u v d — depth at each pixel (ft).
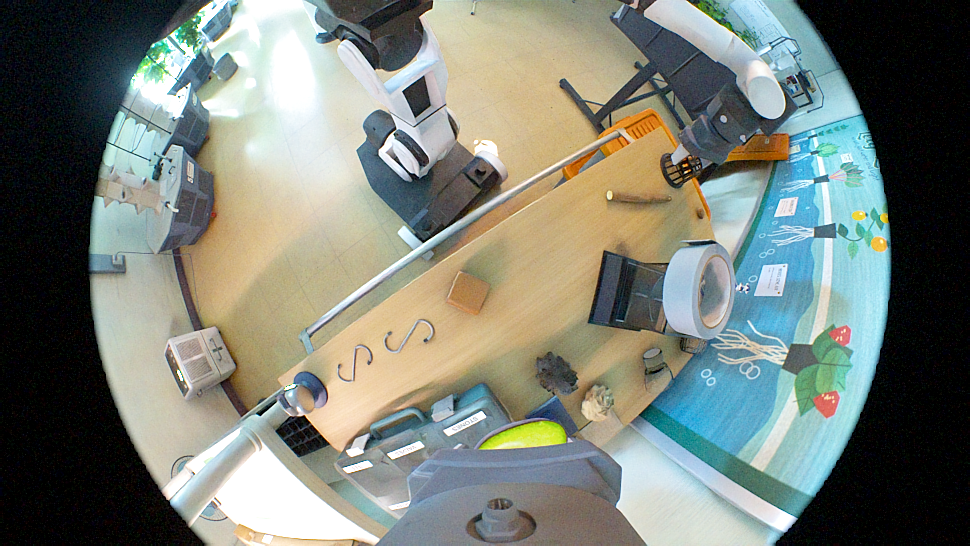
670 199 1.345
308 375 1.033
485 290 1.092
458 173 3.672
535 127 4.491
